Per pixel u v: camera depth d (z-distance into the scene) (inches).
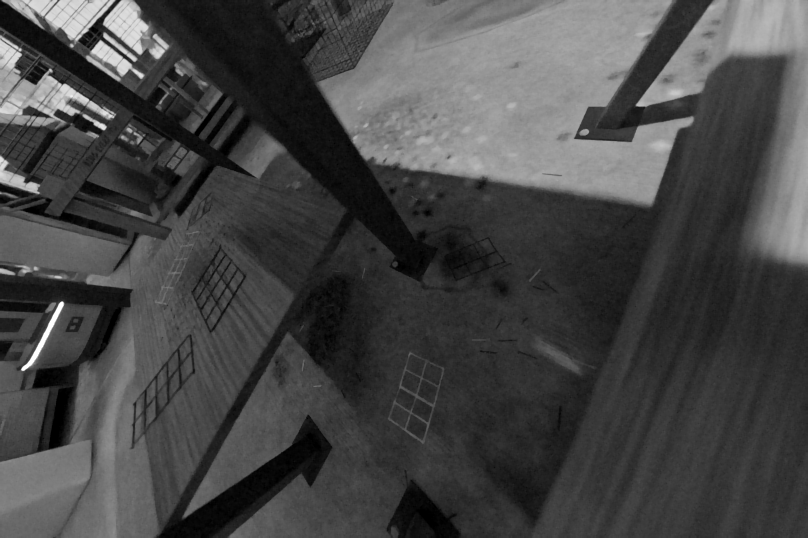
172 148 42.63
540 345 11.93
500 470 10.79
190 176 45.45
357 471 13.75
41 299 15.32
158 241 53.30
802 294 3.79
